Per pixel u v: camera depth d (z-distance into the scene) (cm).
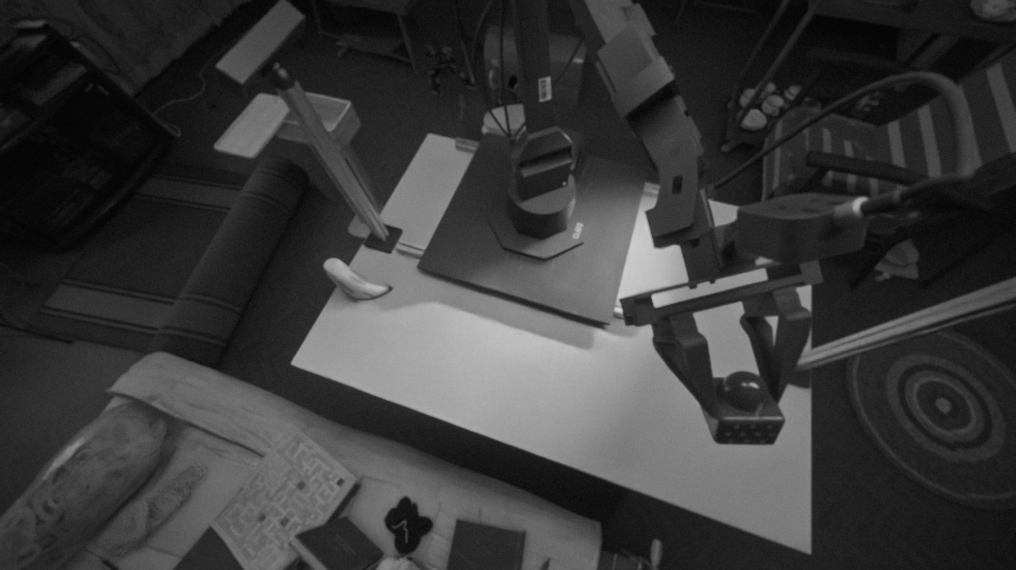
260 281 164.5
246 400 92.1
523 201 61.6
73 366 149.5
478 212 71.0
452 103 211.5
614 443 55.5
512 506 82.3
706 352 25.7
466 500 82.2
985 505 122.5
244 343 152.3
